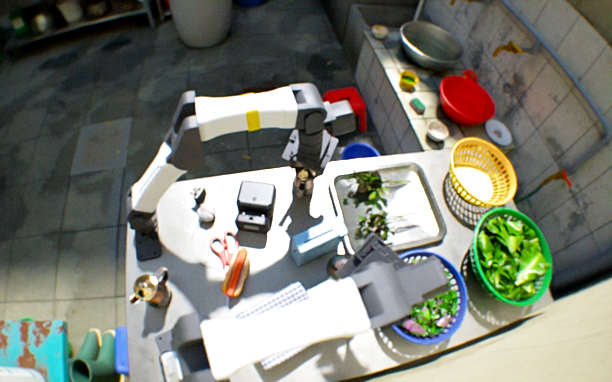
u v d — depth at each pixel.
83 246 1.499
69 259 1.452
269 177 0.925
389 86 1.758
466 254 0.851
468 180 0.979
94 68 2.195
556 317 0.611
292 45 2.439
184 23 2.118
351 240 0.848
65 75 2.148
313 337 0.320
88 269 1.442
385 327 0.343
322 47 2.456
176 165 0.567
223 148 1.884
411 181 0.950
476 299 0.786
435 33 1.875
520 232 0.793
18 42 2.101
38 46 2.360
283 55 2.364
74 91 2.058
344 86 2.237
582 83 1.053
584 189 1.133
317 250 0.746
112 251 1.507
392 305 0.339
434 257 0.421
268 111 0.551
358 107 1.868
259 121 0.567
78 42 2.377
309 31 2.563
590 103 1.002
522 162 1.525
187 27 2.147
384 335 0.729
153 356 0.655
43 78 2.128
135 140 1.867
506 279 0.738
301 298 0.701
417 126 1.538
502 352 0.502
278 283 0.776
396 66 1.767
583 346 0.291
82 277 1.416
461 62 1.879
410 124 1.564
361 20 2.001
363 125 1.989
